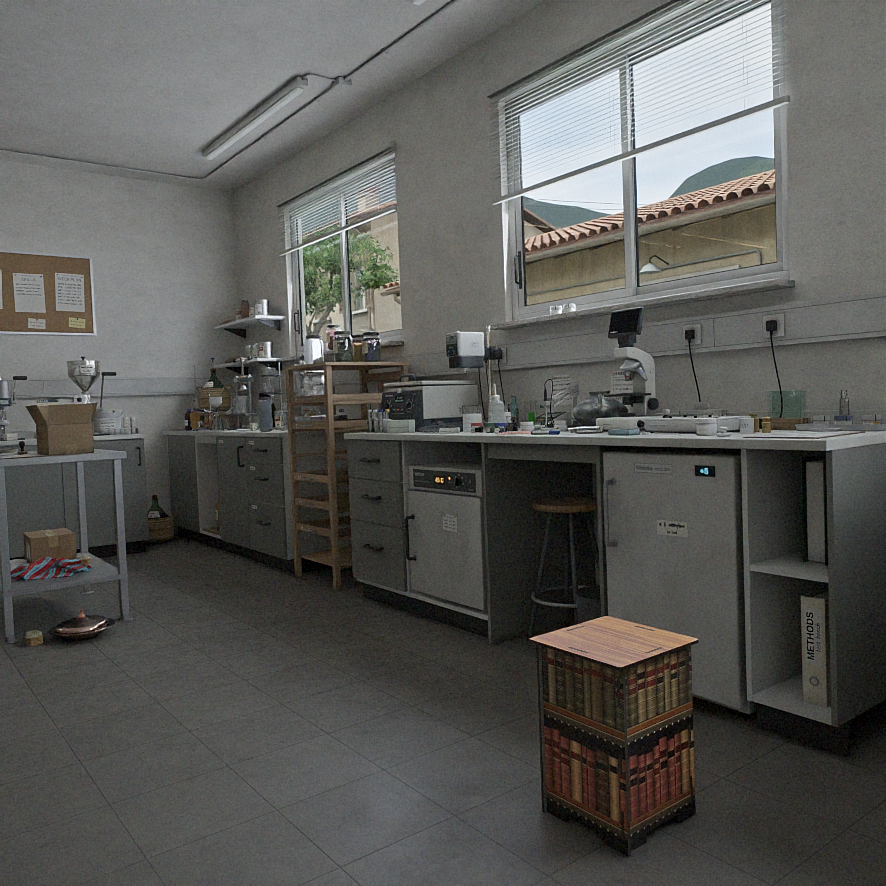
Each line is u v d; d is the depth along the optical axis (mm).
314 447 4965
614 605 2765
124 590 3940
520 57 4007
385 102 5004
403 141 4869
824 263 2824
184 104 4972
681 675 1881
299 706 2714
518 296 4188
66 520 5506
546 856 1765
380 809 2000
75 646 3532
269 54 4321
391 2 3815
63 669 3215
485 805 1999
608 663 1745
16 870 1791
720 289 3031
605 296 3708
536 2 3869
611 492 2748
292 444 4768
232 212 7003
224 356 6966
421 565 3705
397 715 2602
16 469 5313
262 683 2958
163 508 6647
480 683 2868
